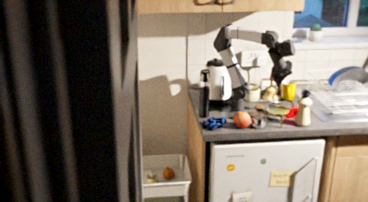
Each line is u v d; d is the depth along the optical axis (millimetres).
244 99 2458
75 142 402
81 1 356
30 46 281
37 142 291
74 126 396
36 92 293
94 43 370
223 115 2277
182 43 2545
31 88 280
